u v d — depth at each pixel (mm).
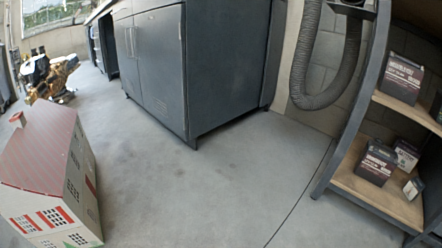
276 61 1107
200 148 943
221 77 818
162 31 653
